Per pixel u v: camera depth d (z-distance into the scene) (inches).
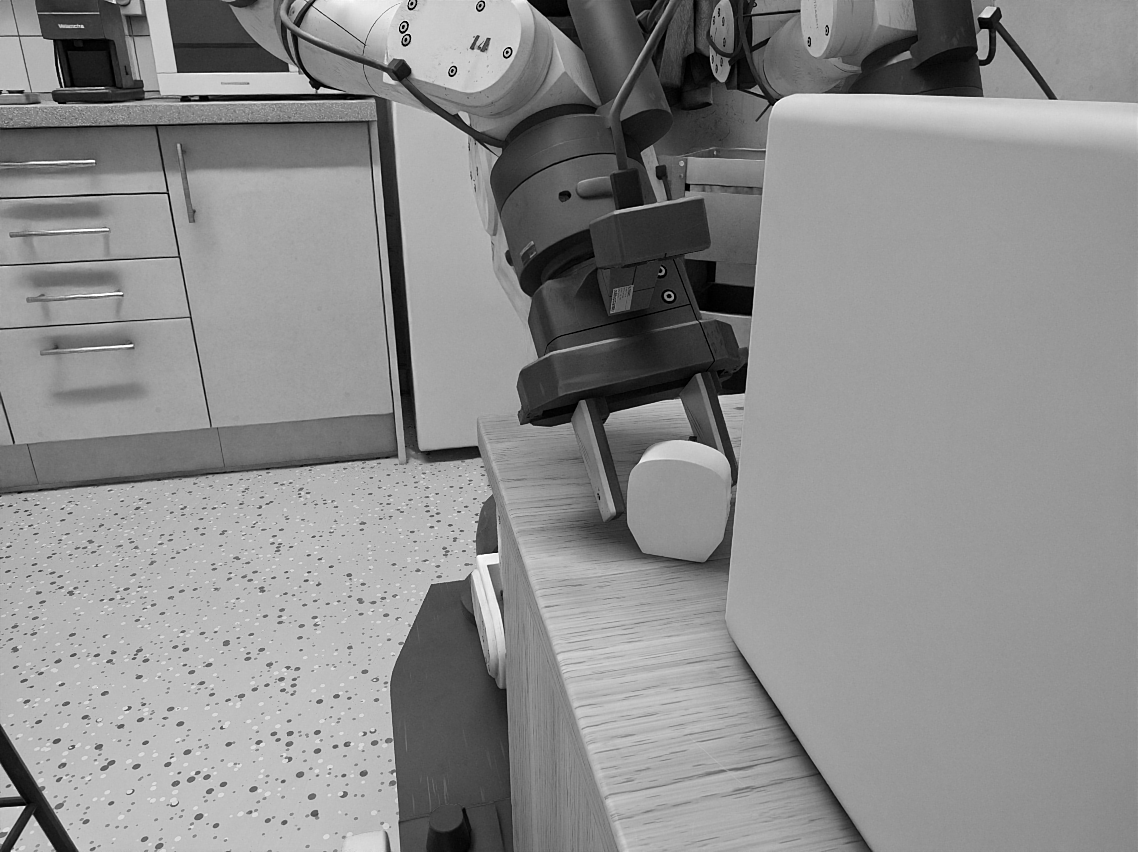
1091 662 6.15
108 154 68.94
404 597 64.16
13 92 71.16
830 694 10.18
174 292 74.42
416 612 62.35
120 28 75.09
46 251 70.66
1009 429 6.79
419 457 87.89
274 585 65.60
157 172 70.34
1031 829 6.92
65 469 80.75
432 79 17.89
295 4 21.87
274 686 54.64
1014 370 6.67
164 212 71.68
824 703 10.36
